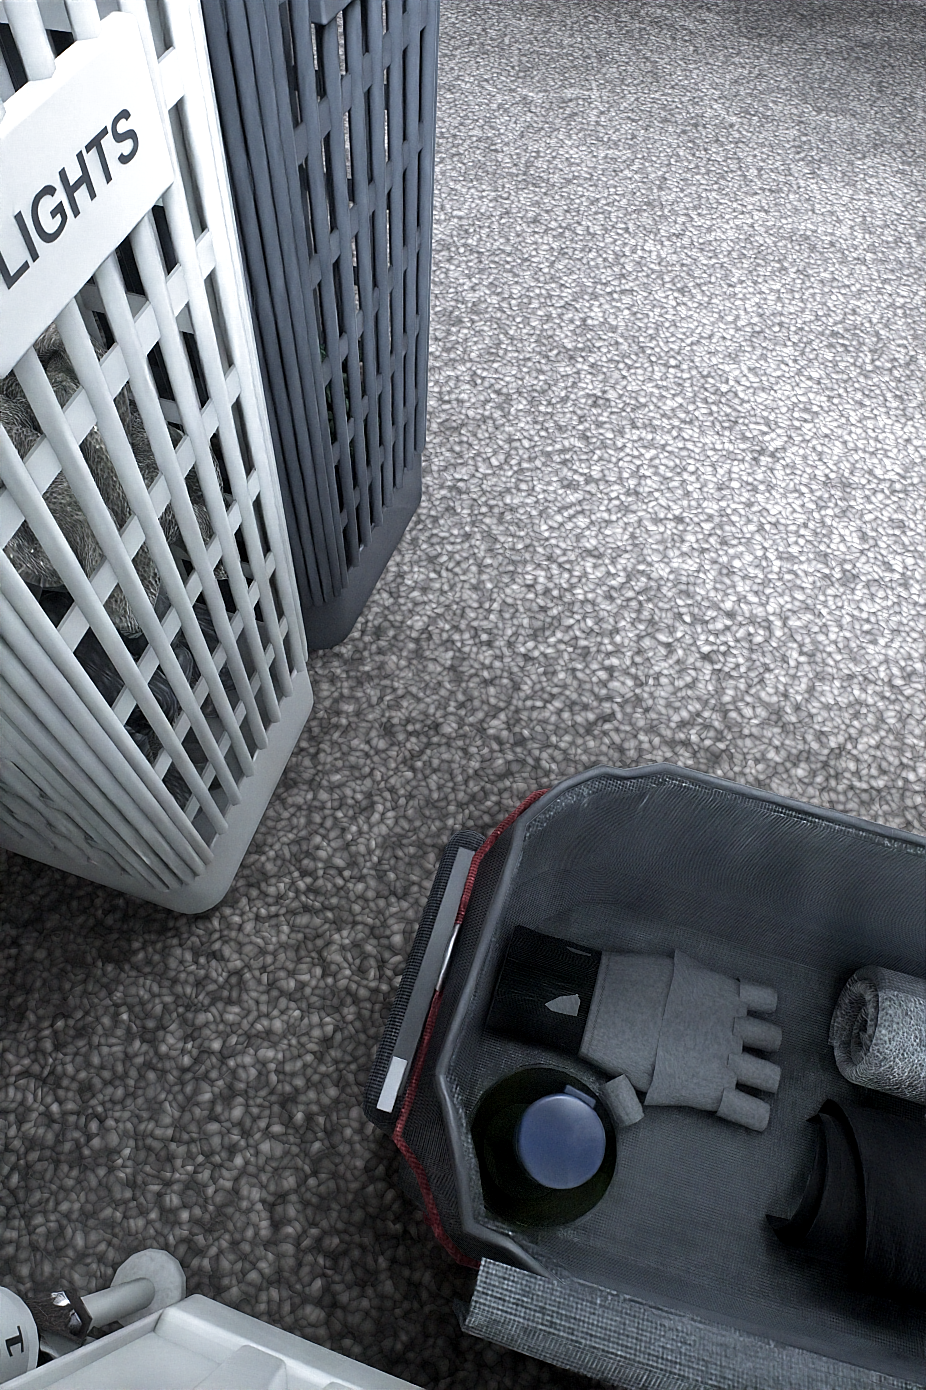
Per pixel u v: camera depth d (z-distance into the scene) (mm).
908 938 496
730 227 959
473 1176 332
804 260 935
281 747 602
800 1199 491
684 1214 487
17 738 322
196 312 324
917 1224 429
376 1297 475
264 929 573
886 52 1185
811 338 871
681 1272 473
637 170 1009
